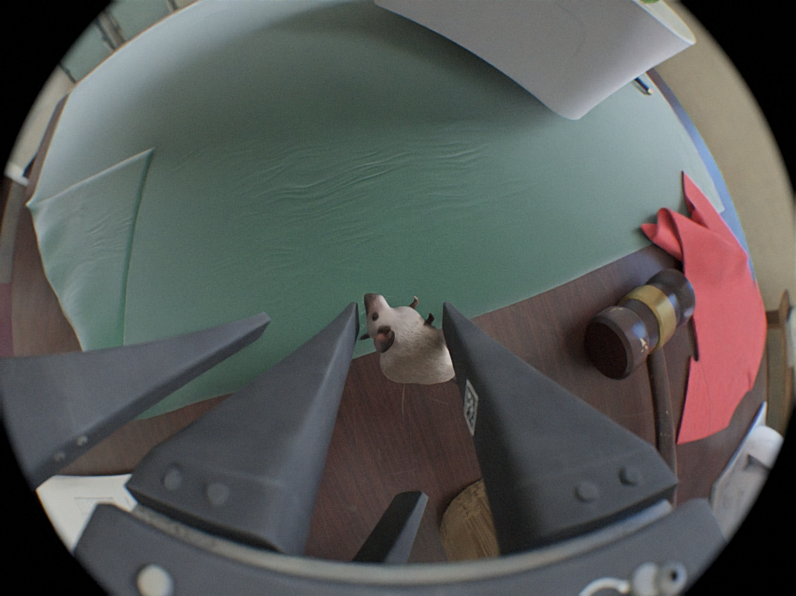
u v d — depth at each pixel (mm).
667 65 940
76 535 112
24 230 174
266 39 210
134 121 195
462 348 99
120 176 184
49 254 159
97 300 164
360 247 183
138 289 173
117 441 155
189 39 214
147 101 198
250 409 64
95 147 190
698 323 184
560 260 187
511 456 51
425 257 183
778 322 616
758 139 553
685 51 728
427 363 131
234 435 55
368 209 186
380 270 181
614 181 200
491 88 206
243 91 199
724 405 174
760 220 751
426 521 161
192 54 209
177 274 176
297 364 87
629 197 199
